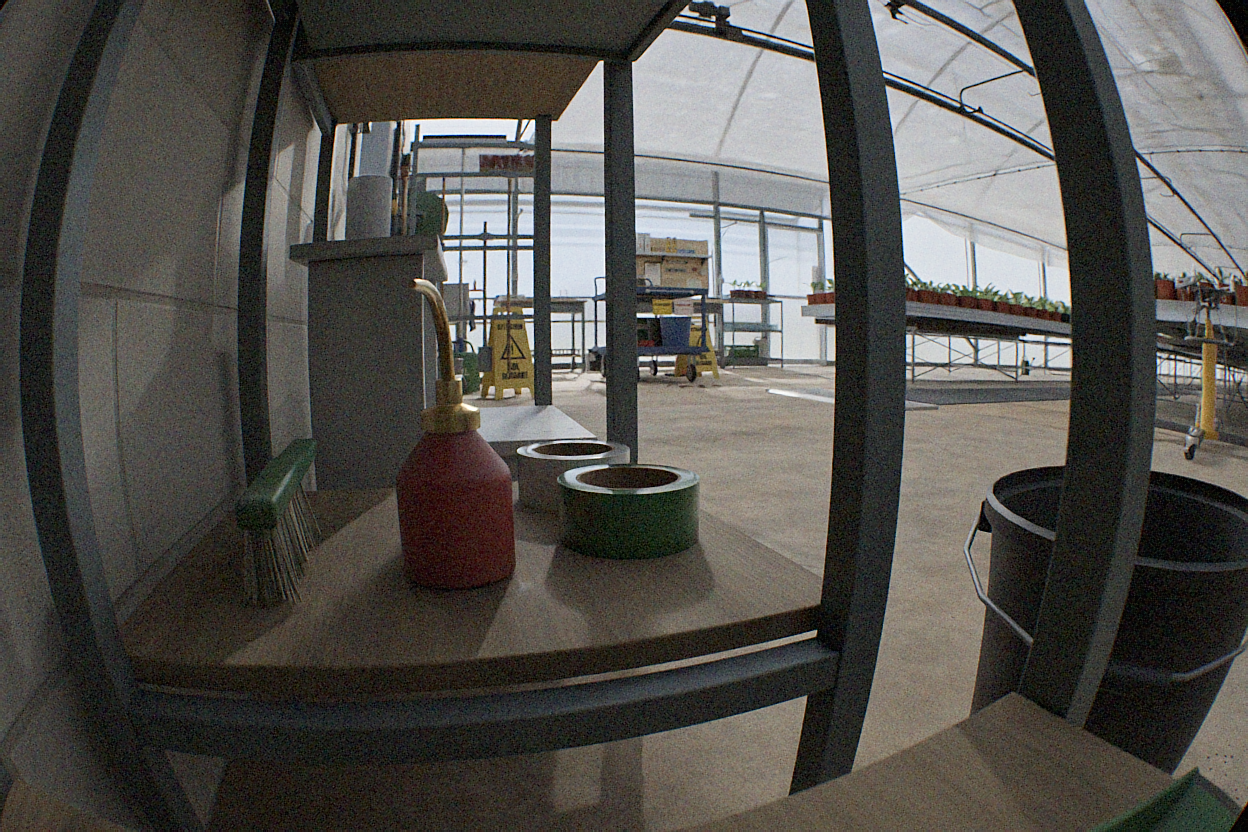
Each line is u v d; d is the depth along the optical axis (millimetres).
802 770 352
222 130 499
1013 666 299
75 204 184
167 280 414
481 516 380
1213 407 1638
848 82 279
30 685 156
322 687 269
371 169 3135
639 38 612
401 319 727
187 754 340
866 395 302
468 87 949
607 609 355
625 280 710
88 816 86
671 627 329
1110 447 149
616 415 727
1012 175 6399
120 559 311
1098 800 102
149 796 211
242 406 600
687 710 297
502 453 750
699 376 6287
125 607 305
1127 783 101
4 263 161
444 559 375
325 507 568
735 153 7333
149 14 246
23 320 172
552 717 275
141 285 360
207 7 353
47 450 185
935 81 4228
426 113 1056
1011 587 311
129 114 277
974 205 8499
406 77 869
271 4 487
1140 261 136
